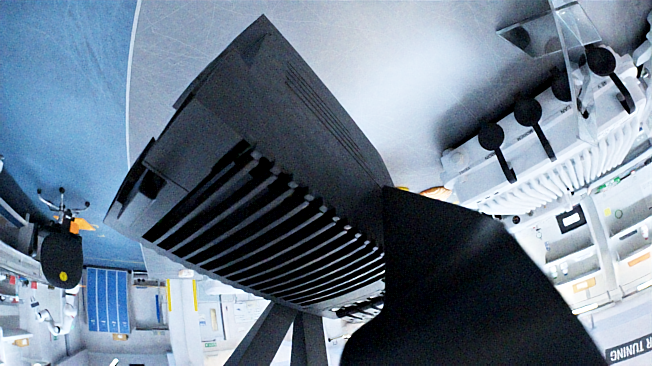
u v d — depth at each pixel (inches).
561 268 77.97
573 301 73.87
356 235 2.07
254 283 2.46
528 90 9.72
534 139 9.71
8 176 43.29
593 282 63.56
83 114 39.76
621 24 5.44
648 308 43.76
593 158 9.41
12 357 36.40
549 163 9.35
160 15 4.55
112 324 170.58
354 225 2.10
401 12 5.97
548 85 9.45
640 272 51.57
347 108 9.44
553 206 21.17
